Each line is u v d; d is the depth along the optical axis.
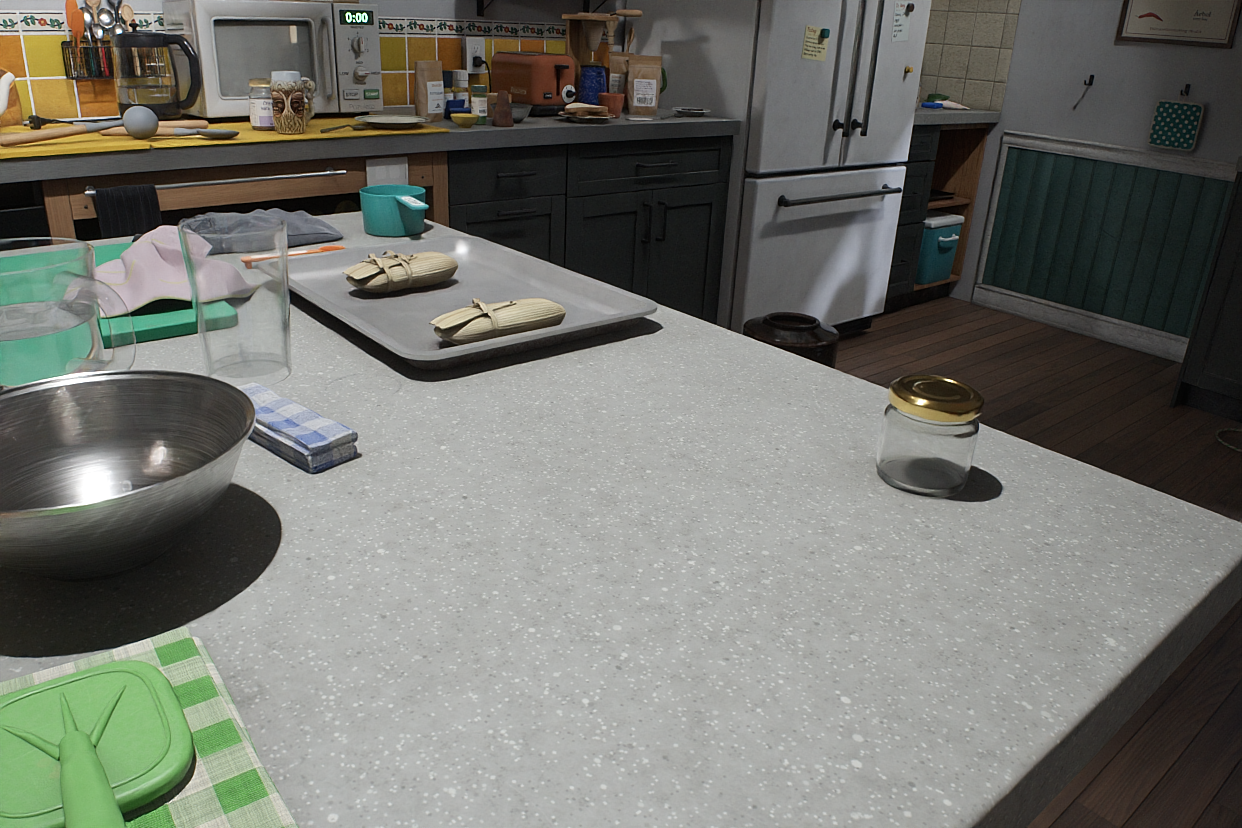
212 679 0.354
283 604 0.420
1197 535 0.515
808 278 3.446
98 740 0.307
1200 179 3.564
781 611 0.433
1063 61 3.882
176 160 1.952
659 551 0.478
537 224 2.675
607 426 0.622
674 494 0.536
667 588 0.446
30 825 0.273
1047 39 3.912
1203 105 3.500
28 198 1.831
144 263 0.834
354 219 1.209
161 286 0.776
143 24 2.401
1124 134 3.759
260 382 0.668
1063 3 3.822
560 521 0.502
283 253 0.979
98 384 0.498
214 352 0.722
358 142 2.206
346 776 0.326
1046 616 0.436
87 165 1.842
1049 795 0.379
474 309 0.750
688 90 3.229
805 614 0.431
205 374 0.678
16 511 0.359
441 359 0.690
